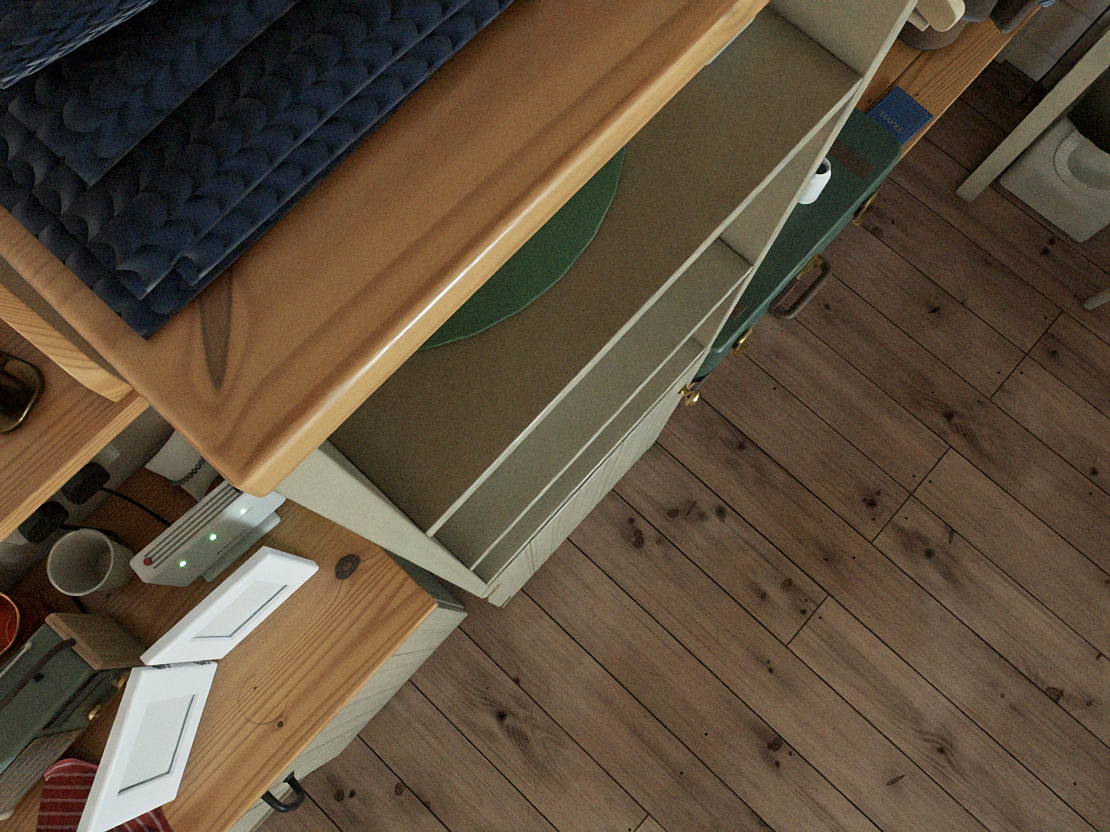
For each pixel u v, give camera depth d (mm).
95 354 674
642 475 1991
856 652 1895
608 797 1818
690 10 257
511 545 1206
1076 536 1962
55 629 989
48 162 231
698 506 1974
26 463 676
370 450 578
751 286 1430
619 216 623
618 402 949
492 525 914
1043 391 2049
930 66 1751
